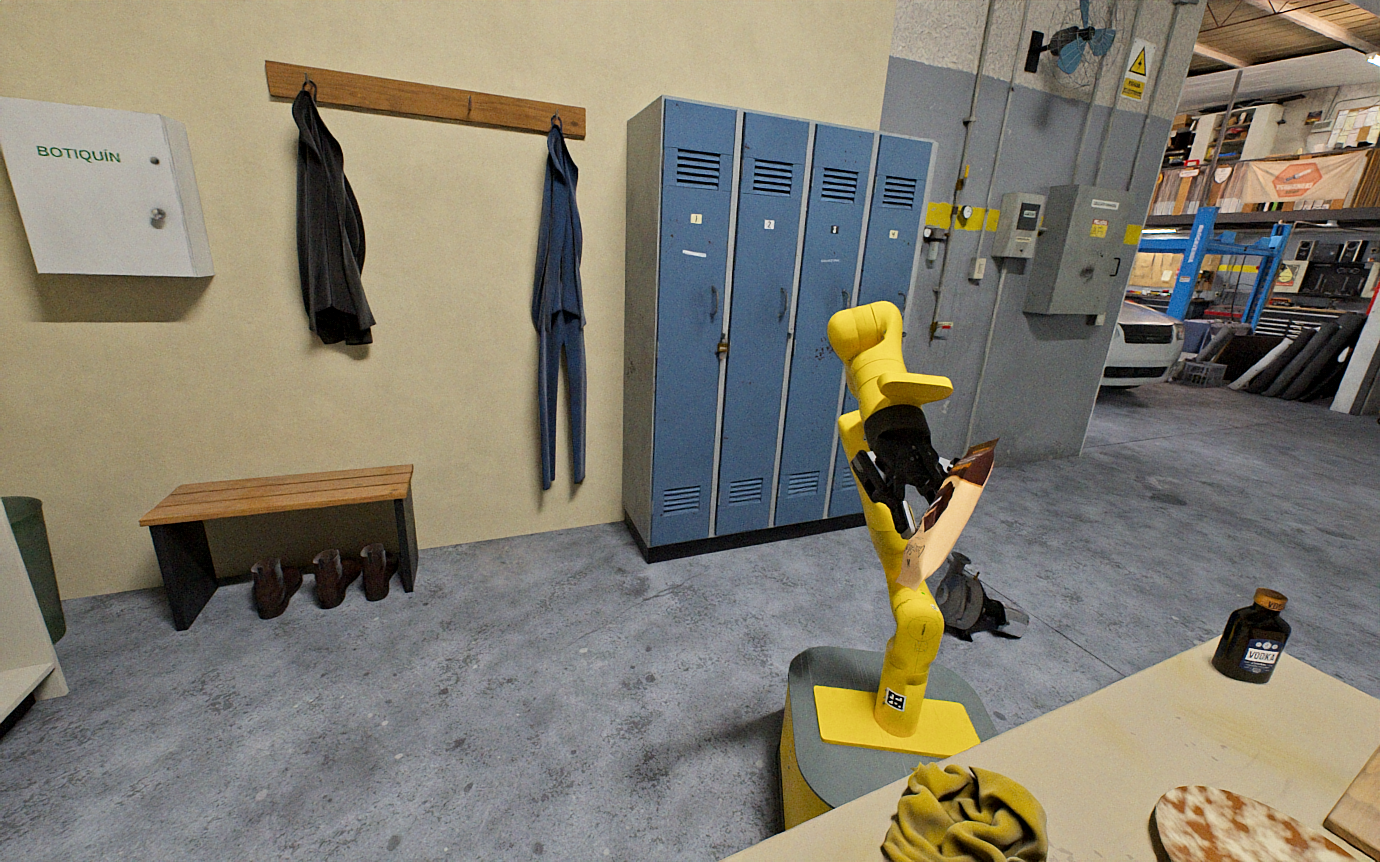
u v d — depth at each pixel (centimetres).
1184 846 53.7
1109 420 495.2
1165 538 276.6
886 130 258.8
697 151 183.5
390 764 136.6
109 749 136.7
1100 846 54.4
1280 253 843.4
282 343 192.1
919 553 53.5
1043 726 68.4
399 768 135.7
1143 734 68.0
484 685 162.5
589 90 205.7
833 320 77.0
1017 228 294.7
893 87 253.6
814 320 220.0
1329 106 955.0
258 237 181.0
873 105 252.2
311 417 202.2
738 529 236.4
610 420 247.9
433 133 191.1
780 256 205.8
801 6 226.6
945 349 314.5
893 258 225.9
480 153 198.2
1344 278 950.0
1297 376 615.9
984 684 173.2
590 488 254.0
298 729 144.9
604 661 174.4
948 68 261.8
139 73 159.7
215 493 182.7
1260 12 726.9
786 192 200.6
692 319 199.6
